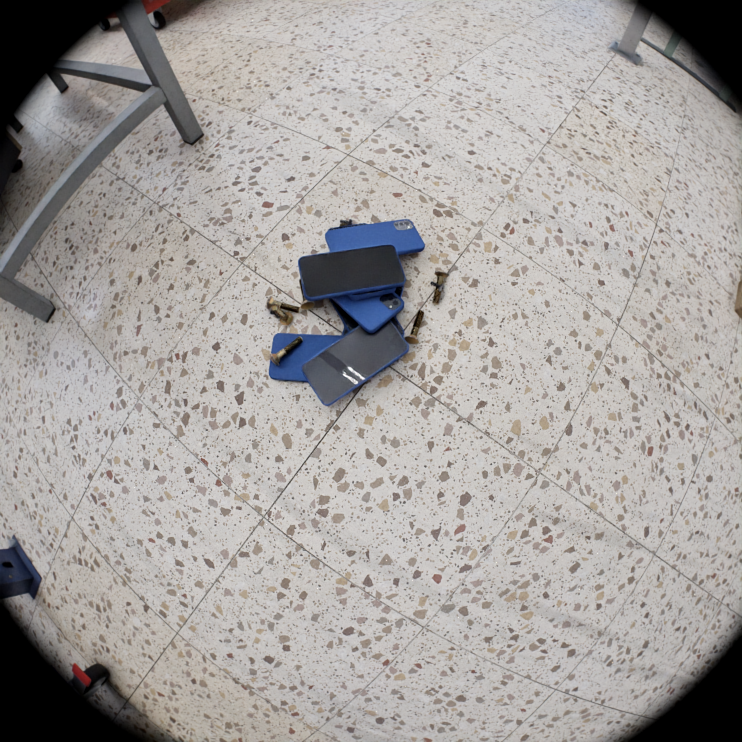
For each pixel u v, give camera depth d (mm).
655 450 576
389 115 745
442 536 557
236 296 649
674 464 568
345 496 573
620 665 479
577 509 560
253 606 531
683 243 674
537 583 534
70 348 635
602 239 670
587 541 546
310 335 607
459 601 531
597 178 707
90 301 658
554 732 448
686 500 551
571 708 462
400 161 711
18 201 758
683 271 657
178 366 622
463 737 460
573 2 978
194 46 878
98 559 540
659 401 596
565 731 446
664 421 587
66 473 577
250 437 595
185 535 557
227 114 765
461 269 654
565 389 605
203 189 708
